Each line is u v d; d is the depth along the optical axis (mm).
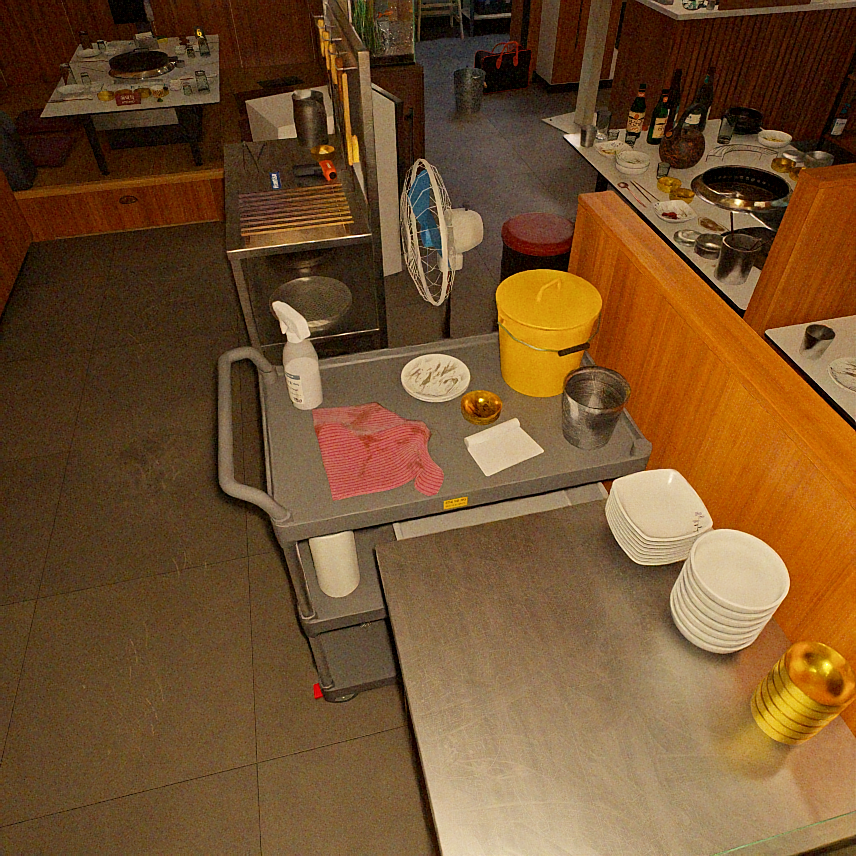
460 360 1538
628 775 881
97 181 3568
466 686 971
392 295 3271
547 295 1349
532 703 952
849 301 1860
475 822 843
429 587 1093
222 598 2043
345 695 1689
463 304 3208
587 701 954
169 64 3878
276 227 2008
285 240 1949
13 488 2376
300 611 1416
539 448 1325
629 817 845
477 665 994
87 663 1893
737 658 999
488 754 902
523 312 1313
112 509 2302
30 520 2270
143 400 2717
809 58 4023
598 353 1550
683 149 2521
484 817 847
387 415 1389
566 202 3998
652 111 4051
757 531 1073
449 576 1108
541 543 1155
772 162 2572
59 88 3581
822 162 2519
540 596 1079
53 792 1648
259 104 2809
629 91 4268
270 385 1478
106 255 3579
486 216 3874
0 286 3051
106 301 3252
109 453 2499
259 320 2269
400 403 1431
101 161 3572
